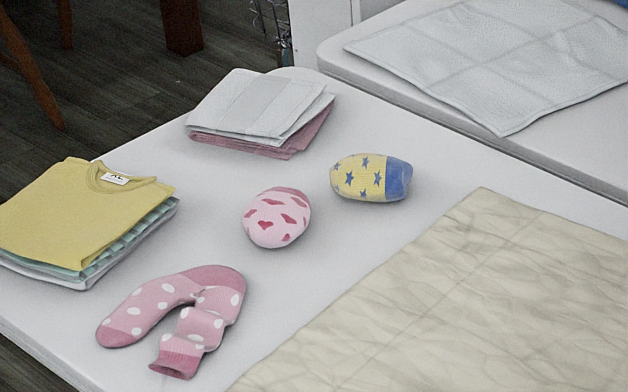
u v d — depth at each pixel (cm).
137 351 143.0
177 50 352.4
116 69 350.4
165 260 155.4
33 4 383.5
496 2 199.6
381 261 153.0
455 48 189.5
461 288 147.1
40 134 327.0
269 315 146.5
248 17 369.3
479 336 140.8
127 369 140.8
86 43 362.8
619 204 163.7
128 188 160.1
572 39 190.0
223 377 139.0
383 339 141.1
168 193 158.8
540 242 152.6
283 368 138.5
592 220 156.9
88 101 338.2
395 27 195.1
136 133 324.8
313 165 169.3
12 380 256.6
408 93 182.0
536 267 149.6
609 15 196.3
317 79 186.2
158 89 341.0
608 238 152.9
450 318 143.4
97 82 345.6
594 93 177.7
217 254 155.7
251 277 152.0
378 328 142.5
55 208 157.5
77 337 145.3
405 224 158.3
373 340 141.1
